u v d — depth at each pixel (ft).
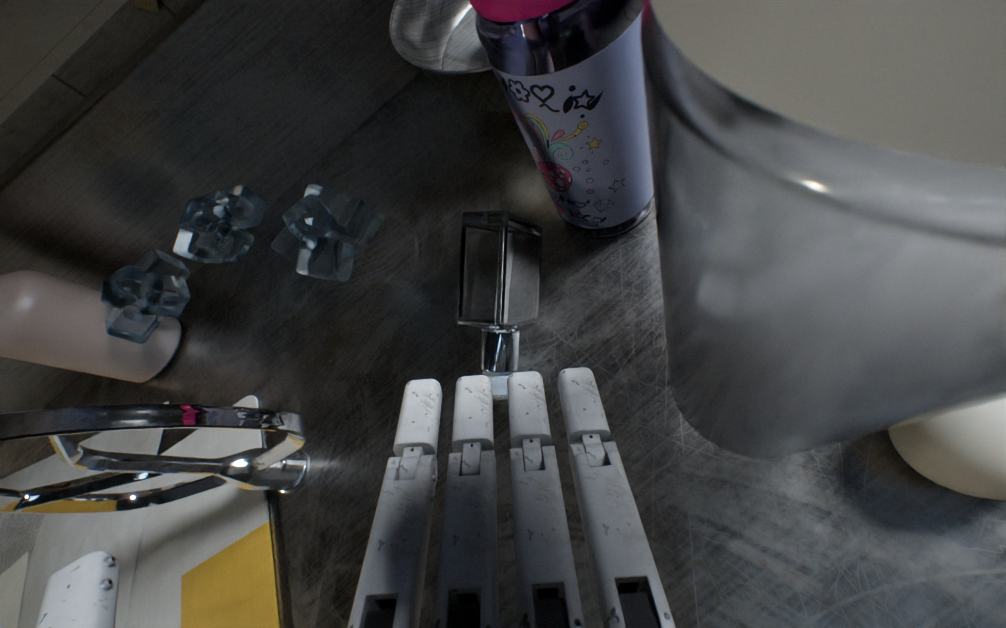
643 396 0.703
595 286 0.822
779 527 0.566
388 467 0.414
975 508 0.503
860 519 0.538
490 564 0.327
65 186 1.087
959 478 0.448
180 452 1.078
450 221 1.054
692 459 0.638
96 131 1.049
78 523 1.115
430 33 1.150
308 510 0.866
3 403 1.368
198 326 1.295
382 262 1.090
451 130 1.207
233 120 1.196
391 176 1.228
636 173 0.697
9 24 0.921
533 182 0.999
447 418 0.829
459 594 0.334
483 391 0.481
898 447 0.502
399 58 1.334
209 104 1.140
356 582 0.763
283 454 0.770
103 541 1.050
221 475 0.767
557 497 0.370
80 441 1.286
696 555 0.588
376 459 0.853
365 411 0.913
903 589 0.499
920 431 0.470
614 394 0.722
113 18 1.002
